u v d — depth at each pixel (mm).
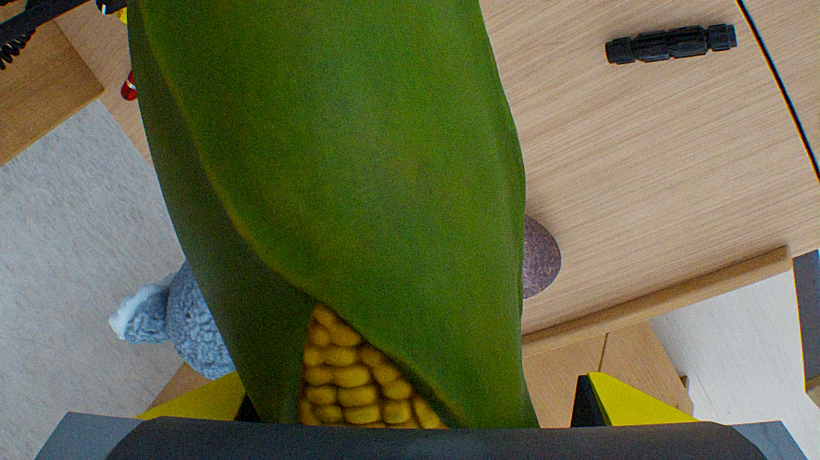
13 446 853
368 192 94
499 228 112
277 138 90
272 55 89
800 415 1468
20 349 914
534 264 453
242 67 89
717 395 1527
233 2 88
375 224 95
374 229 95
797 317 1333
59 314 984
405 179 96
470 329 106
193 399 128
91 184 1102
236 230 97
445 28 100
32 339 935
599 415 127
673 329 1471
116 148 1163
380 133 93
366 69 92
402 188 96
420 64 97
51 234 1015
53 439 81
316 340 101
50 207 1028
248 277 101
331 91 91
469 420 109
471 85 105
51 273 995
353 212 94
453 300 103
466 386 108
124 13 341
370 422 108
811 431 1482
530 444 52
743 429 85
